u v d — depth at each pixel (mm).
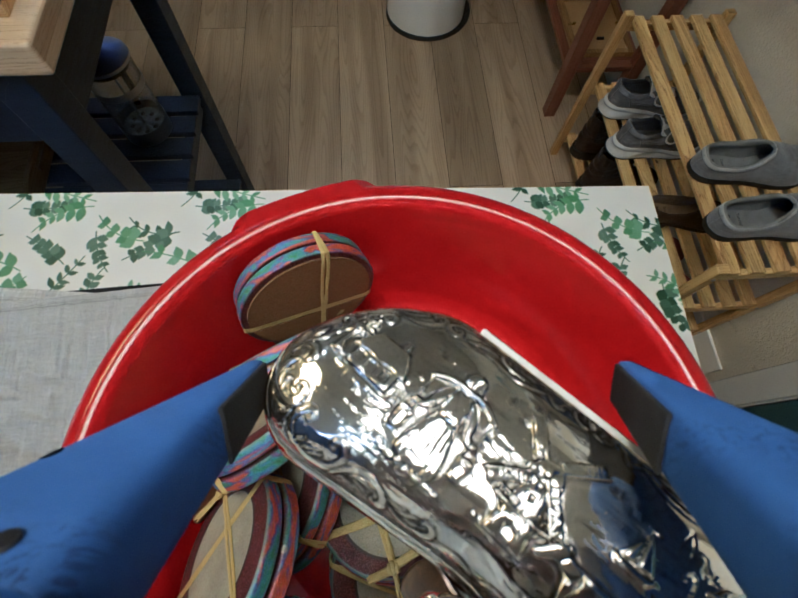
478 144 1511
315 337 119
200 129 1011
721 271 799
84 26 603
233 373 119
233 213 453
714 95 969
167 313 270
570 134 1424
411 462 102
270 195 462
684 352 266
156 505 78
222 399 105
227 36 1661
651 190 1112
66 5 472
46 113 518
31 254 430
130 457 81
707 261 1049
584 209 467
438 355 114
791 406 975
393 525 107
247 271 286
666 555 92
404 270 374
